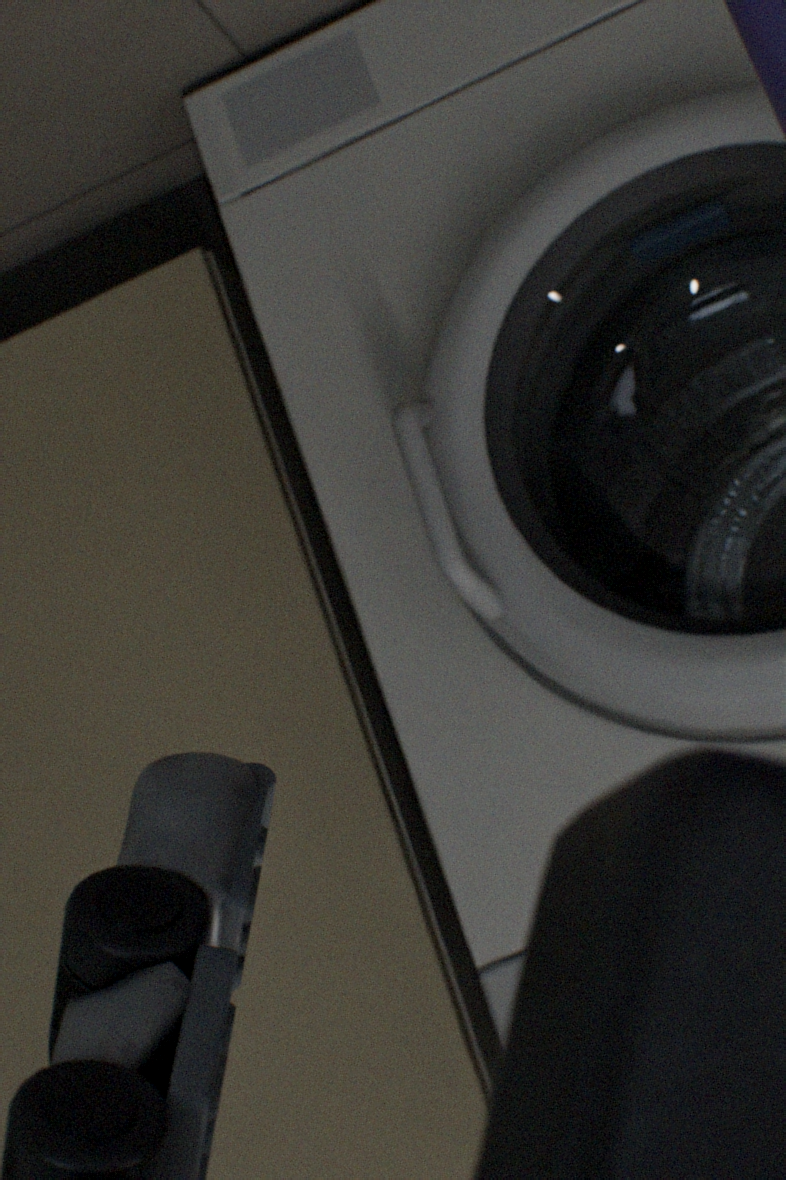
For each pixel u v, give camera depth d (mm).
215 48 1909
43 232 2058
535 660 1662
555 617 1645
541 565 1666
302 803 1786
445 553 1637
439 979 1714
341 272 1830
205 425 1901
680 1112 91
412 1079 1701
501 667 1700
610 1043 92
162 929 227
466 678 1706
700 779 94
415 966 1722
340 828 1770
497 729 1688
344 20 1893
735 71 1767
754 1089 91
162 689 1850
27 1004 1814
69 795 1851
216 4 1863
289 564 1843
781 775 94
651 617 1640
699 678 1601
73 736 1864
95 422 1935
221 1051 228
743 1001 92
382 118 1858
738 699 1594
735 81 1765
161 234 2048
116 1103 207
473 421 1711
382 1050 1714
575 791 1657
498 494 1692
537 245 1733
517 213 1742
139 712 1851
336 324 1819
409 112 1854
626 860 95
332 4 1904
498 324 1728
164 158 2016
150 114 1958
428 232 1815
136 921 226
